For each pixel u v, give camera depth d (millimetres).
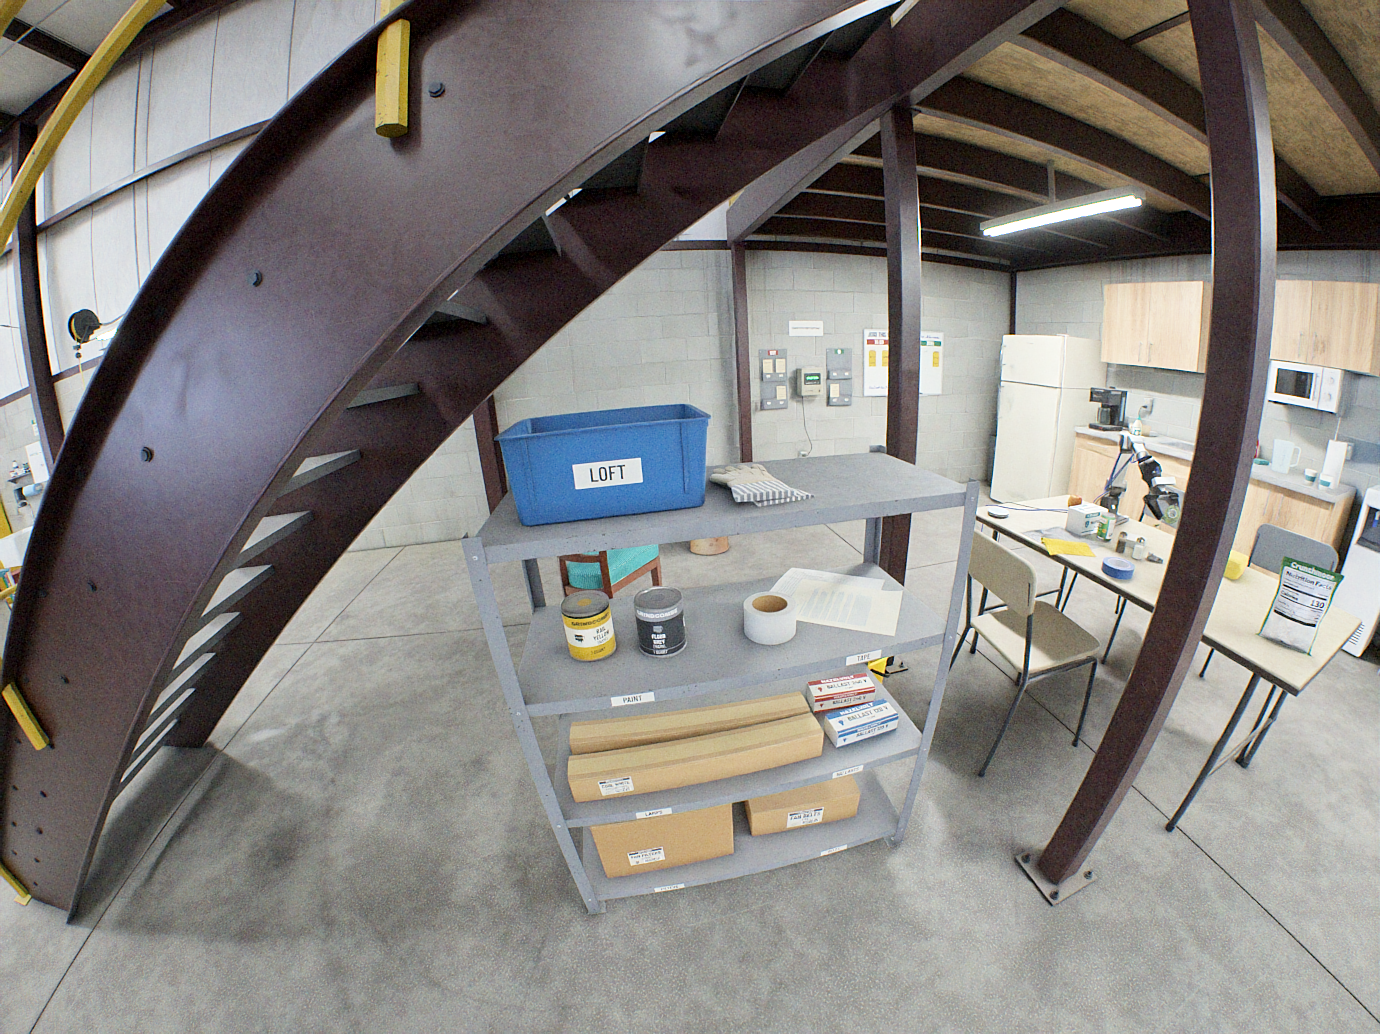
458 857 1289
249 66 2398
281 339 436
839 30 1102
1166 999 624
